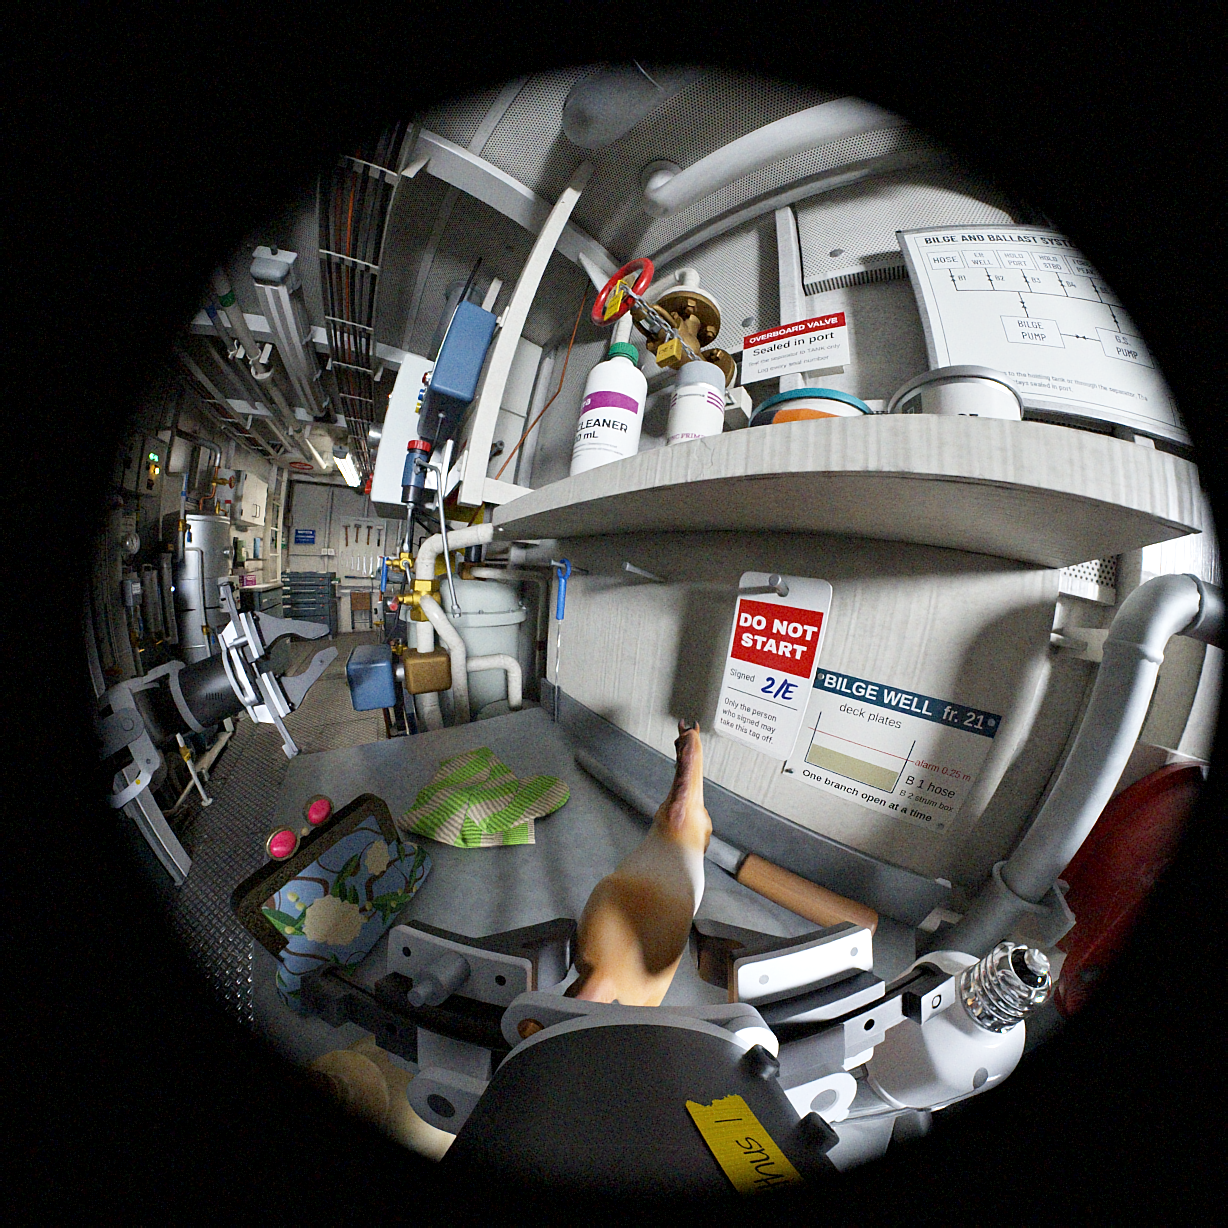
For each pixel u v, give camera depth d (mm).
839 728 192
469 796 231
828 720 198
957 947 77
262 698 124
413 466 396
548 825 247
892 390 301
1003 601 113
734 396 421
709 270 440
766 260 347
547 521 303
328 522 2488
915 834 146
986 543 105
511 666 584
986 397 86
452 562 1238
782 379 363
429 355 702
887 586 167
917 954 250
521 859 200
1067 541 58
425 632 430
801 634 180
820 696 202
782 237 280
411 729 843
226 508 750
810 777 206
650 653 321
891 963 104
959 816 126
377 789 216
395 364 776
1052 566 86
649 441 653
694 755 180
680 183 206
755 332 408
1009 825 210
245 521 937
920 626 153
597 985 61
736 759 254
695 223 373
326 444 1453
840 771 190
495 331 310
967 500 76
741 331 427
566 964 71
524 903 159
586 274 572
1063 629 180
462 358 293
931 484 78
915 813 148
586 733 410
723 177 180
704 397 244
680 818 144
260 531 1428
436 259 393
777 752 193
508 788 271
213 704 80
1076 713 161
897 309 248
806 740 210
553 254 479
